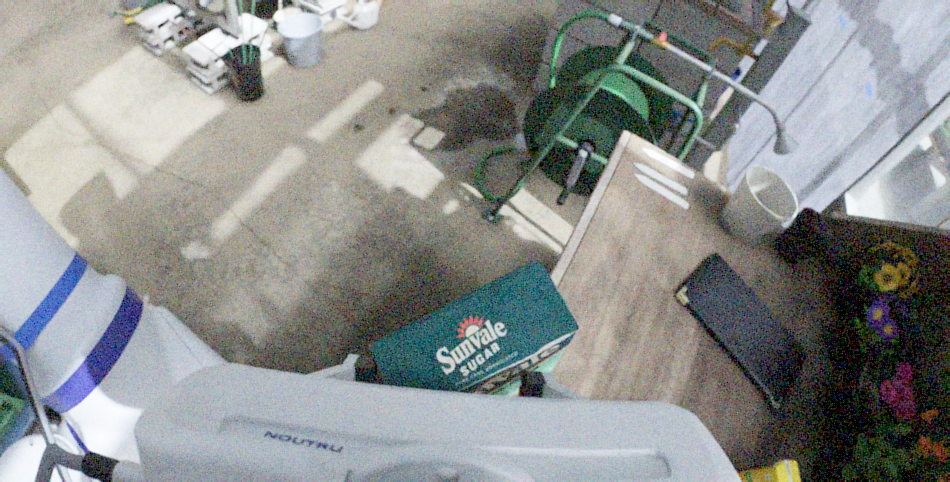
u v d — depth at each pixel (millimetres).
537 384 198
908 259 581
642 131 1089
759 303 660
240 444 96
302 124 1775
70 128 1599
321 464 101
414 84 1996
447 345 191
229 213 1509
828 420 578
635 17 1532
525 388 200
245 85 1702
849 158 895
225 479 91
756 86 1210
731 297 656
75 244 1332
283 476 91
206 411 121
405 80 2003
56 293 289
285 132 1740
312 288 1418
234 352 1267
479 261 1565
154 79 1819
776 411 579
